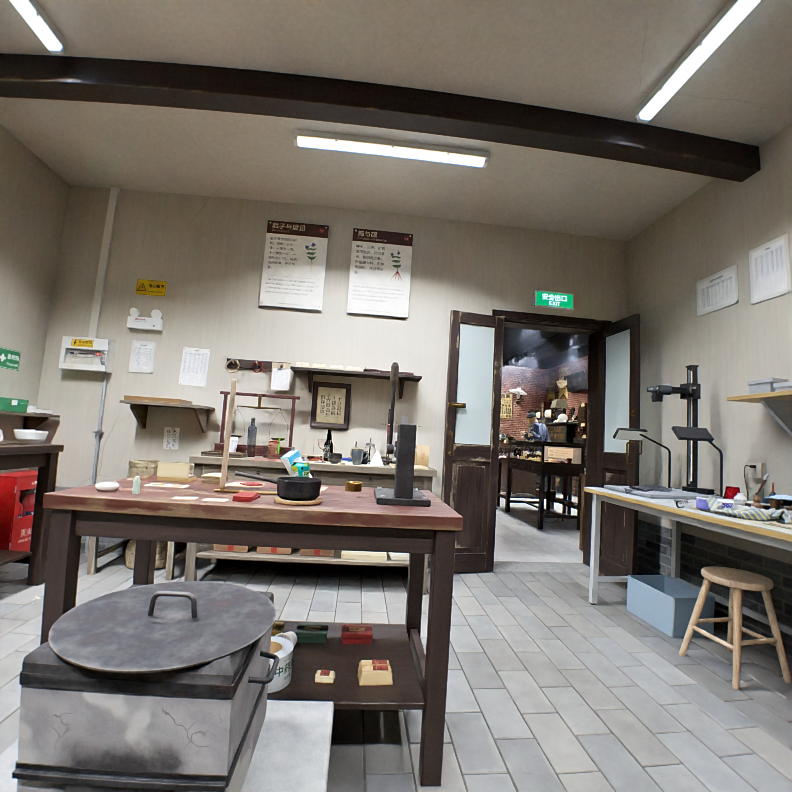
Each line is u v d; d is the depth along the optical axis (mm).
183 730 585
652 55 1879
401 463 1399
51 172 3050
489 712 1537
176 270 3306
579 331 3739
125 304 3246
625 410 3180
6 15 1796
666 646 2119
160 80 2070
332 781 1170
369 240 3445
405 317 3445
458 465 3264
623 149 2323
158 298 3274
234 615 764
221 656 621
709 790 1171
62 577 1129
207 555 2621
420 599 1712
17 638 1766
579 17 1734
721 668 1897
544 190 3043
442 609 1219
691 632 2004
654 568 3072
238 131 2602
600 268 3648
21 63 2010
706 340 2741
